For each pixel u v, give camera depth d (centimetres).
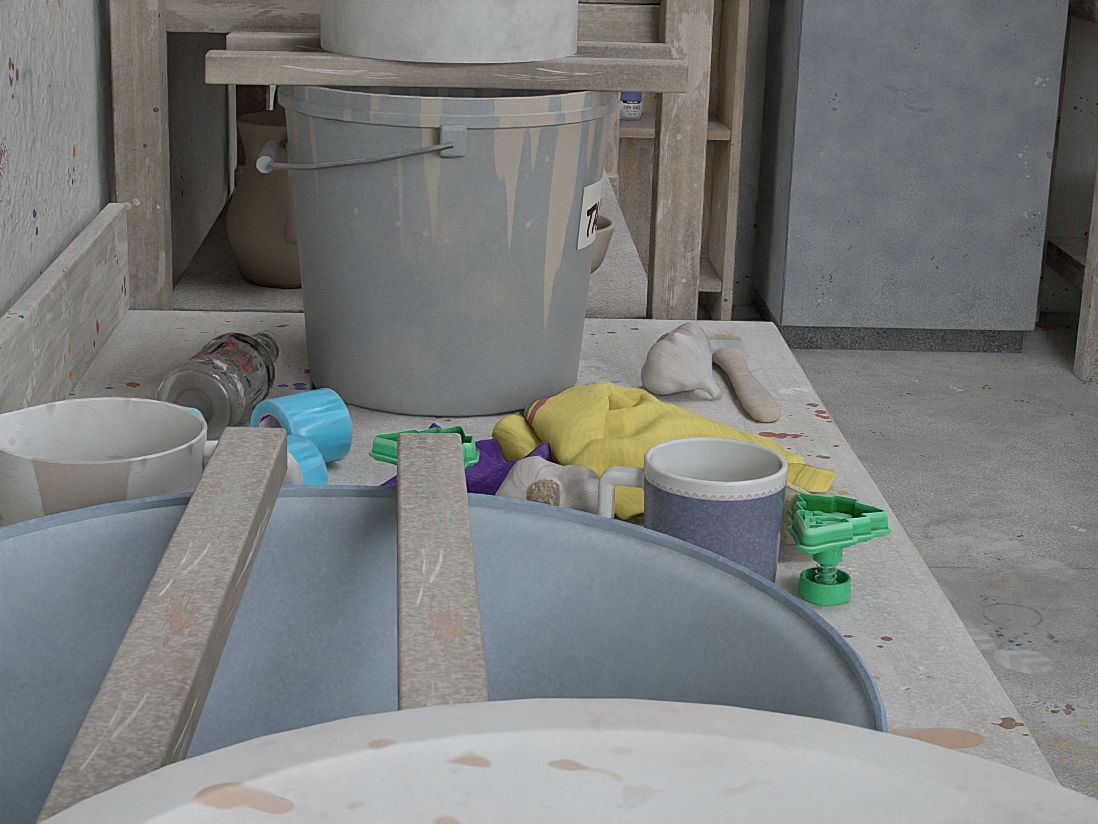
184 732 60.4
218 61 137.4
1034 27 386.2
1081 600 277.6
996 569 288.6
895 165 393.7
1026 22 385.8
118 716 59.0
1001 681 249.9
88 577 81.9
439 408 143.0
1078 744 232.8
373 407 144.3
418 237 138.0
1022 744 94.2
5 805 78.3
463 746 39.3
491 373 142.8
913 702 98.6
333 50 140.6
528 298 142.0
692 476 113.1
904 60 387.2
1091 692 247.3
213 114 253.4
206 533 74.5
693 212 176.0
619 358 161.2
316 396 130.2
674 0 170.0
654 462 110.6
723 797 37.8
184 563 71.4
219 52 138.5
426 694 61.3
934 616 109.6
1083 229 443.9
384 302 140.6
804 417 146.5
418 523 76.3
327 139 138.4
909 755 39.2
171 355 158.0
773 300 413.1
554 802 37.5
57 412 97.9
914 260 400.0
